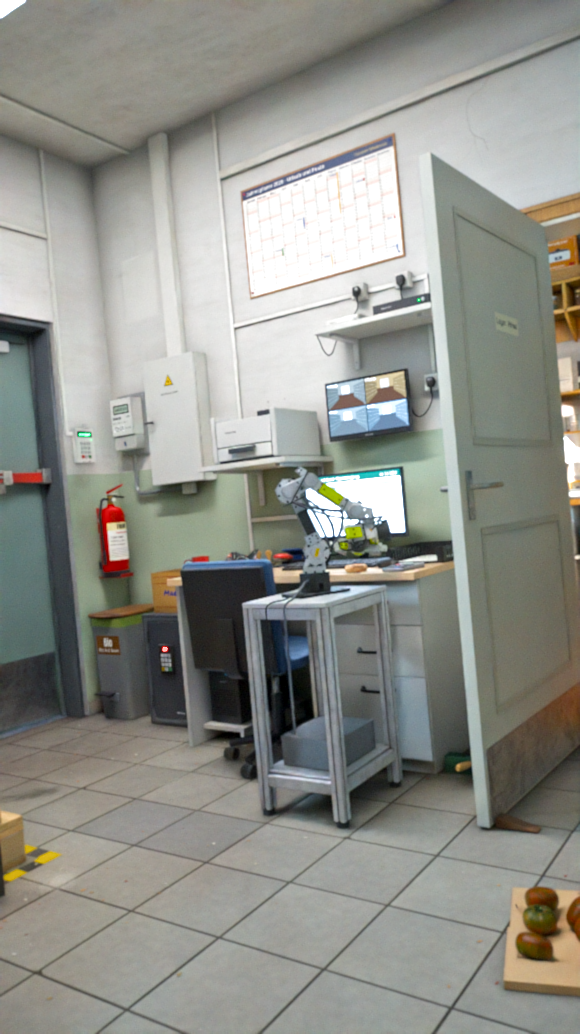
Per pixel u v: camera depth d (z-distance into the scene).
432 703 2.865
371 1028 1.521
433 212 2.338
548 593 2.868
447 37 3.291
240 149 3.918
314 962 1.759
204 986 1.706
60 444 4.238
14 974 1.817
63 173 4.348
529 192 3.140
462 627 2.364
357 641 2.986
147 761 3.334
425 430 3.449
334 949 1.803
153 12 3.168
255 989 1.679
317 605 2.467
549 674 2.812
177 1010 1.631
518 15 3.124
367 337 3.582
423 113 3.370
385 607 2.781
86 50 3.381
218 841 2.455
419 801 2.632
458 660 3.083
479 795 2.364
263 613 2.588
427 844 2.302
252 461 3.486
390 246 3.485
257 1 3.158
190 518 4.242
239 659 2.957
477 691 2.347
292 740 2.643
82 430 4.295
